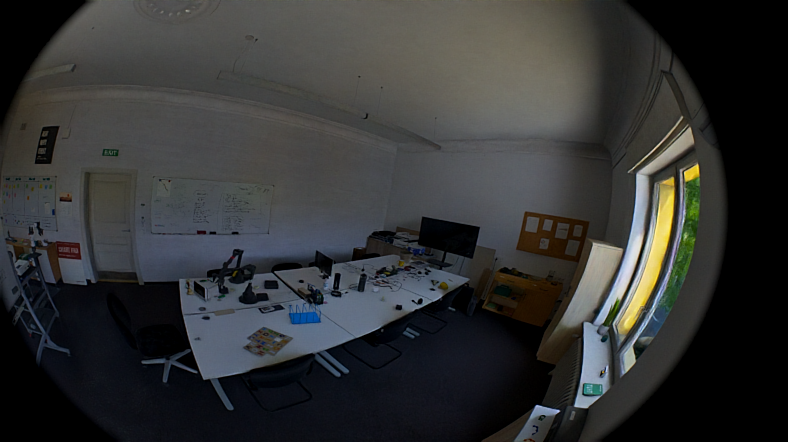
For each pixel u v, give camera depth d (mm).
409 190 5121
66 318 689
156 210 2492
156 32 759
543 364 1490
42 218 952
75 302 1058
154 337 1085
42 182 898
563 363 1110
